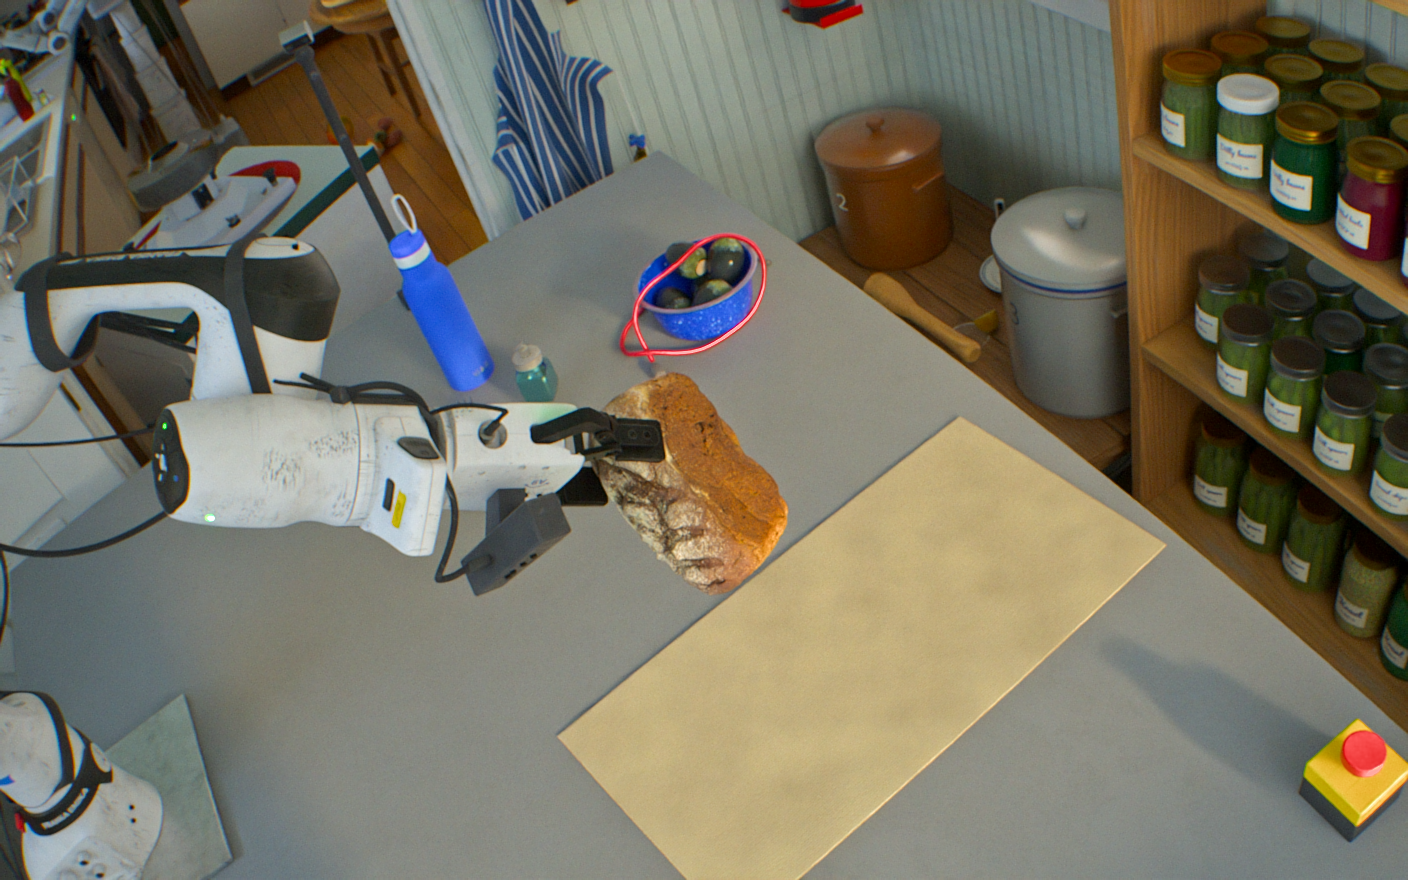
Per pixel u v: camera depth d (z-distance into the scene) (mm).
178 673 1352
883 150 2077
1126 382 1879
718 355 1493
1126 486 2279
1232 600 1134
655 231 1704
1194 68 1250
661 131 2081
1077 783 1051
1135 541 1195
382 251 2394
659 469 856
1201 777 1030
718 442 898
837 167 2096
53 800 1060
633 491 872
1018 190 2250
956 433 1330
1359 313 1465
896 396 1387
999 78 2055
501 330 1628
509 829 1129
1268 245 1566
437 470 705
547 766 1165
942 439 1328
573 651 1247
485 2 1625
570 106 1933
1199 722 1063
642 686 1199
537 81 1853
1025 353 1889
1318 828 978
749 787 1108
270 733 1261
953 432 1332
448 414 770
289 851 1158
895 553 1242
